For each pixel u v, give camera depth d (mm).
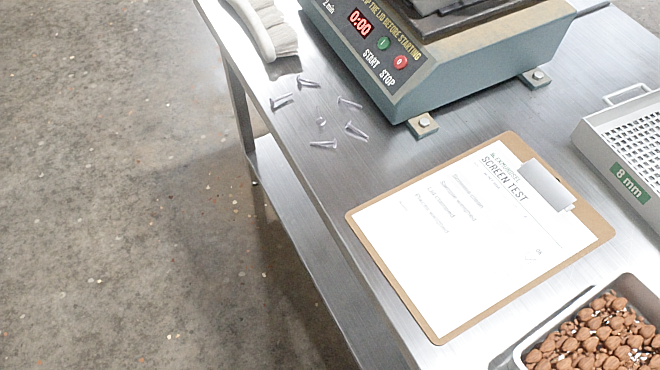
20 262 1507
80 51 2022
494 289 658
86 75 1946
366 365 1147
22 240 1548
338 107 842
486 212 723
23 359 1349
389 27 786
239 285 1465
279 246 1535
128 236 1555
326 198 742
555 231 706
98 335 1385
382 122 823
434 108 821
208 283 1469
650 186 688
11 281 1473
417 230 707
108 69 1965
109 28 2100
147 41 2055
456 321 634
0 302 1438
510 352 617
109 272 1488
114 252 1525
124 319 1410
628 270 624
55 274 1485
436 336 625
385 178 761
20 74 1950
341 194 745
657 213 691
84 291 1456
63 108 1851
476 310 642
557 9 790
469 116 830
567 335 626
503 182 752
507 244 695
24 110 1846
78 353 1358
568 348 594
